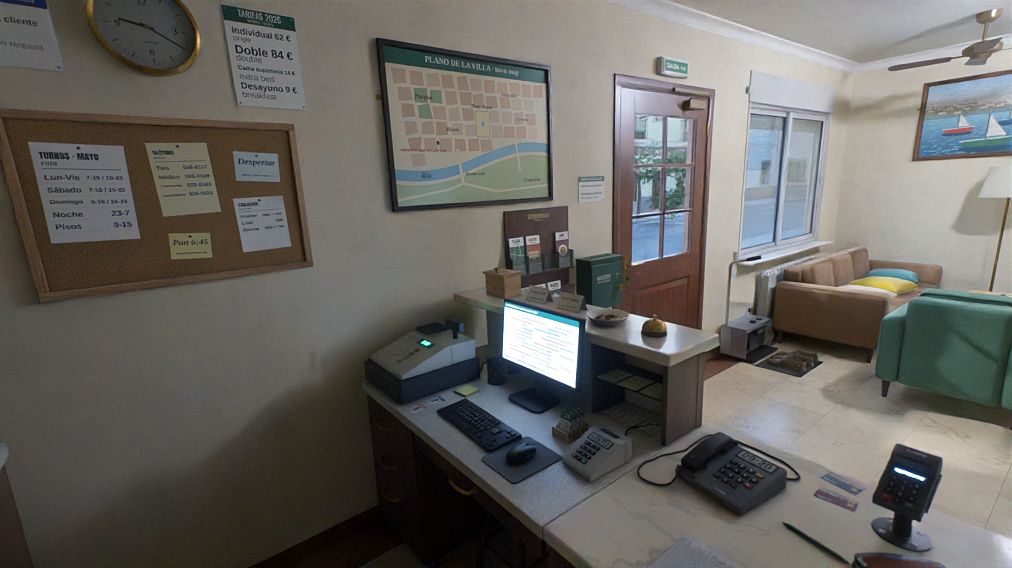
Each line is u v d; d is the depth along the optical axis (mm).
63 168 1440
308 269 1930
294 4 1766
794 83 4365
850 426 2978
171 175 1599
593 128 2843
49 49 1397
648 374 1658
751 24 3564
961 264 4809
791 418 3098
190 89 1610
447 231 2312
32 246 1417
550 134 2608
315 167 1890
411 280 2228
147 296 1618
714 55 3523
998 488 2379
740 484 1228
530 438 1550
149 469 1696
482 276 2485
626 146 3056
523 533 1262
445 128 2215
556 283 2735
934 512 1164
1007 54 4364
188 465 1769
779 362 3908
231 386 1817
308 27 1805
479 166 2364
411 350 1996
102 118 1470
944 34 4178
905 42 4358
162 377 1678
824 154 5135
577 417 1555
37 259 1428
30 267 1422
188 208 1641
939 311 3000
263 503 1957
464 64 2230
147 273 1598
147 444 1681
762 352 4148
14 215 1403
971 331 2902
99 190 1495
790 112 4513
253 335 1839
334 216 1964
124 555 1691
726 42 3595
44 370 1490
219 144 1670
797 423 3034
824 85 4803
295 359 1950
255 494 1932
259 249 1794
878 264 5102
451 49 2186
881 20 3665
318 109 1867
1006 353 2812
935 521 1135
